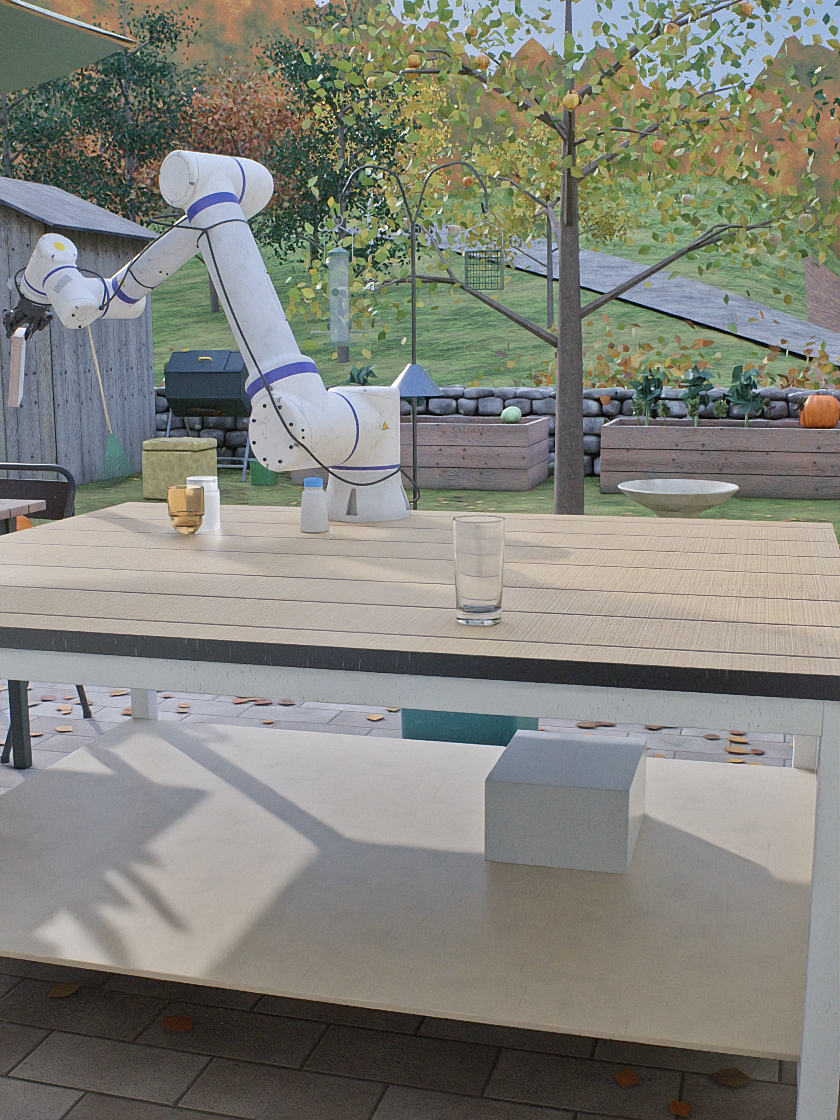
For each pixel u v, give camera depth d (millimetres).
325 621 1825
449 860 2314
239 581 2127
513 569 2220
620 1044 2136
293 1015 2237
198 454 9280
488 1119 1930
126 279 3176
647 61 7527
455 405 10987
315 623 1812
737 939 1997
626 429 9489
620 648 1656
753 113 7419
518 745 2473
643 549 2418
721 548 2424
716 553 2369
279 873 2261
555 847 2271
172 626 1798
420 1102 1976
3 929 2043
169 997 2299
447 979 1882
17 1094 1994
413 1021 2215
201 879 2236
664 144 6179
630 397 10570
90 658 1787
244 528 2715
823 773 1551
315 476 10202
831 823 1558
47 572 2220
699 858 2312
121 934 2028
